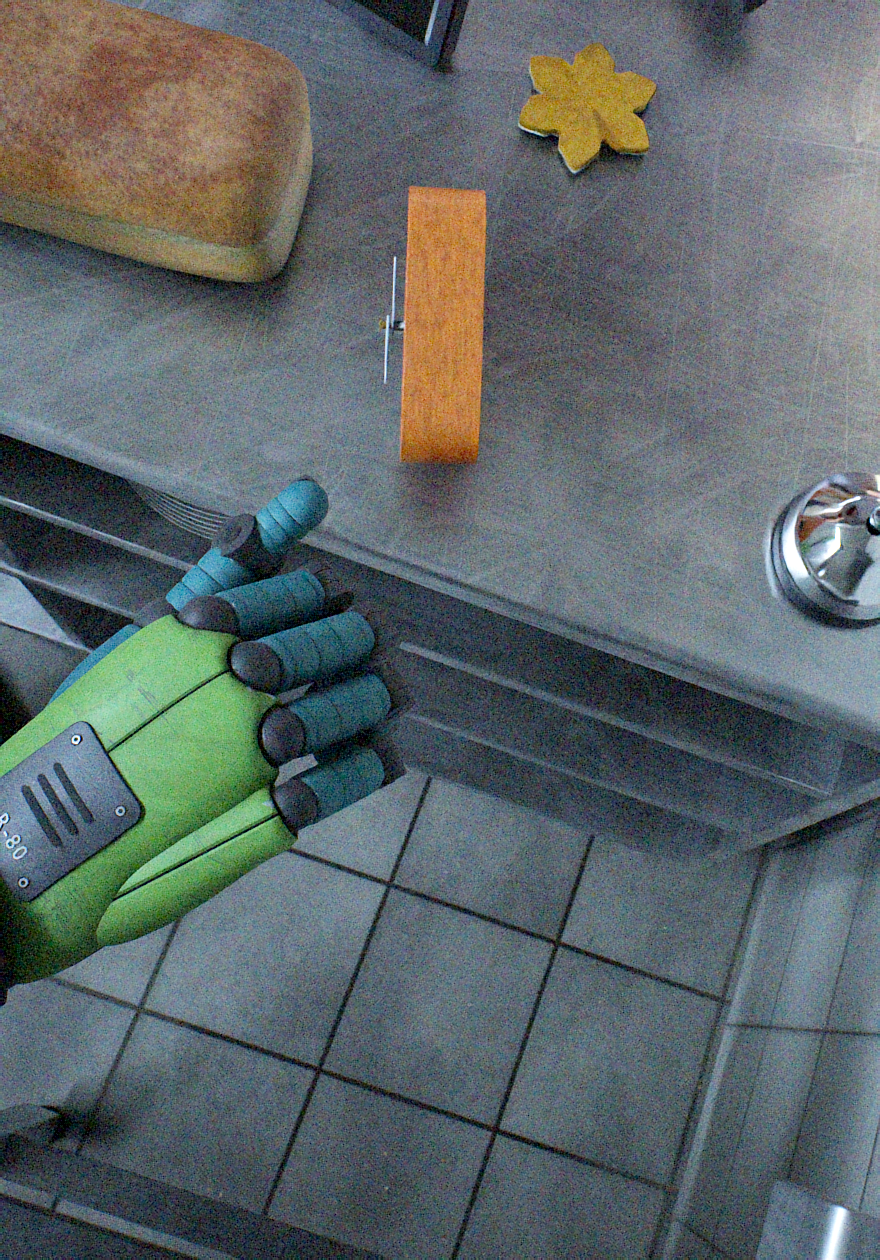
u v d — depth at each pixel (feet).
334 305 2.665
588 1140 5.178
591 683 3.449
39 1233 3.224
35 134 2.267
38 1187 4.086
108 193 2.307
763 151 2.964
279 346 2.616
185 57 2.339
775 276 2.863
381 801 5.462
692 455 2.691
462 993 5.275
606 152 2.892
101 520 3.370
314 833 5.376
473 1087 5.170
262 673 1.367
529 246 2.784
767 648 2.584
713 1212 4.647
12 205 2.408
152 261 2.515
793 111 3.013
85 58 2.301
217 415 2.549
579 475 2.635
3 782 1.321
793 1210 0.776
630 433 2.684
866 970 4.036
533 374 2.690
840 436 2.763
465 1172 5.069
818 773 3.473
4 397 2.490
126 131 2.288
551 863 5.496
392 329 2.443
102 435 2.498
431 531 2.546
